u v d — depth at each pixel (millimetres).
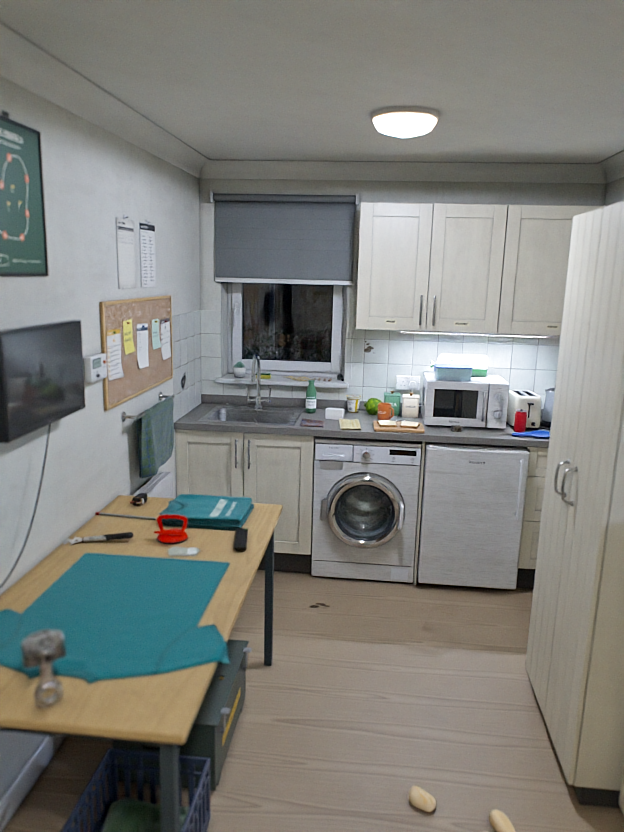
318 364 4353
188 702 1571
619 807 2259
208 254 4121
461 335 4069
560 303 3671
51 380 2145
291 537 3856
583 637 2164
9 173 1991
